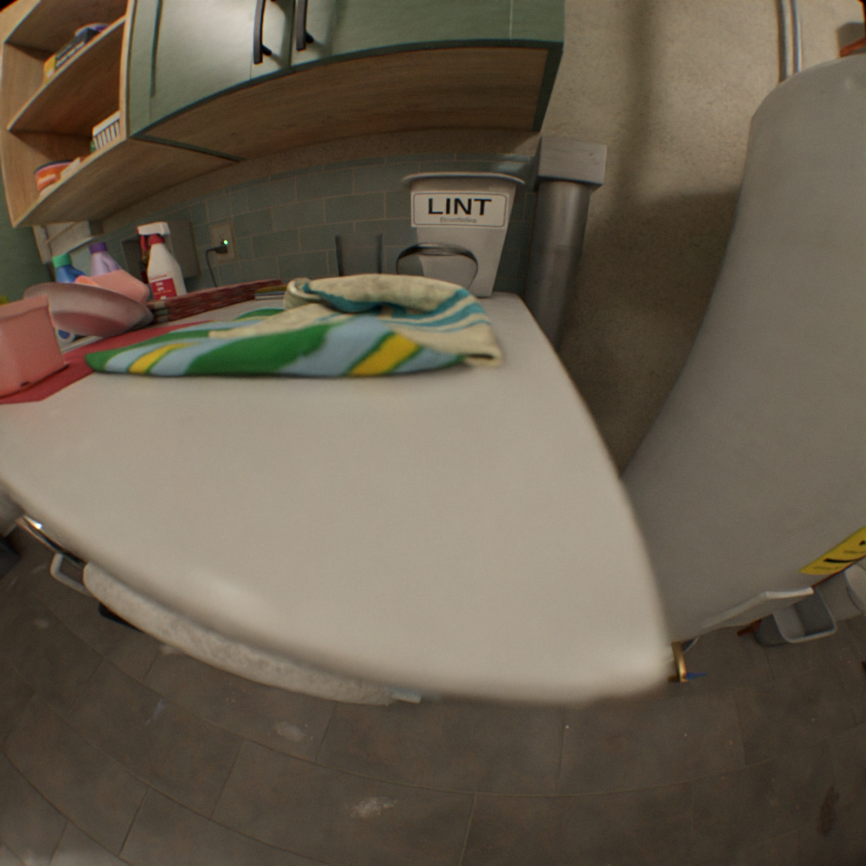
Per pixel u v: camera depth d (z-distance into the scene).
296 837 0.218
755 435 0.293
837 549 0.222
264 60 0.137
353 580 0.051
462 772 0.422
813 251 0.158
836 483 0.206
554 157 0.336
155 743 0.347
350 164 0.464
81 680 0.417
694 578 0.408
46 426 0.092
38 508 0.054
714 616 0.409
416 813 0.317
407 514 0.065
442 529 0.062
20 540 0.772
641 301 0.585
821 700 0.341
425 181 0.297
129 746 0.308
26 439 0.081
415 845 0.234
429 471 0.078
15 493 0.059
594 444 0.092
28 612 0.522
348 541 0.058
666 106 0.251
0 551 0.620
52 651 0.450
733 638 0.660
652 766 0.365
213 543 0.054
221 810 0.237
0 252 0.409
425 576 0.052
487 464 0.082
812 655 0.498
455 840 0.248
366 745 0.480
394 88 0.235
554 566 0.054
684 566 0.422
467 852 0.216
